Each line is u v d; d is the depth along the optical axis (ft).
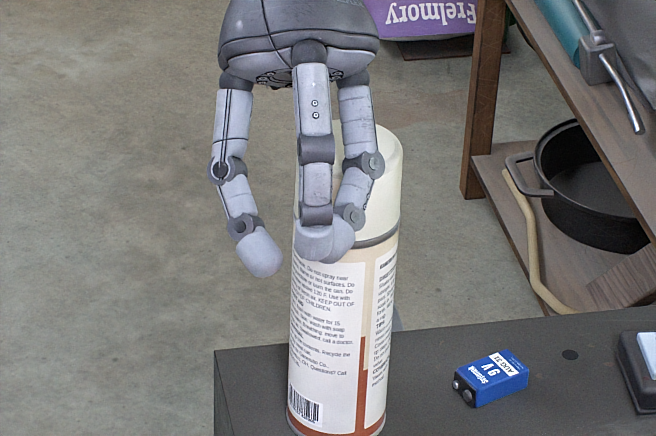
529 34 8.105
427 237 9.166
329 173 2.904
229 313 8.567
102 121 9.995
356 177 3.083
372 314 3.430
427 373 3.831
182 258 8.929
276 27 2.932
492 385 3.725
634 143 7.316
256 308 8.609
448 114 10.204
